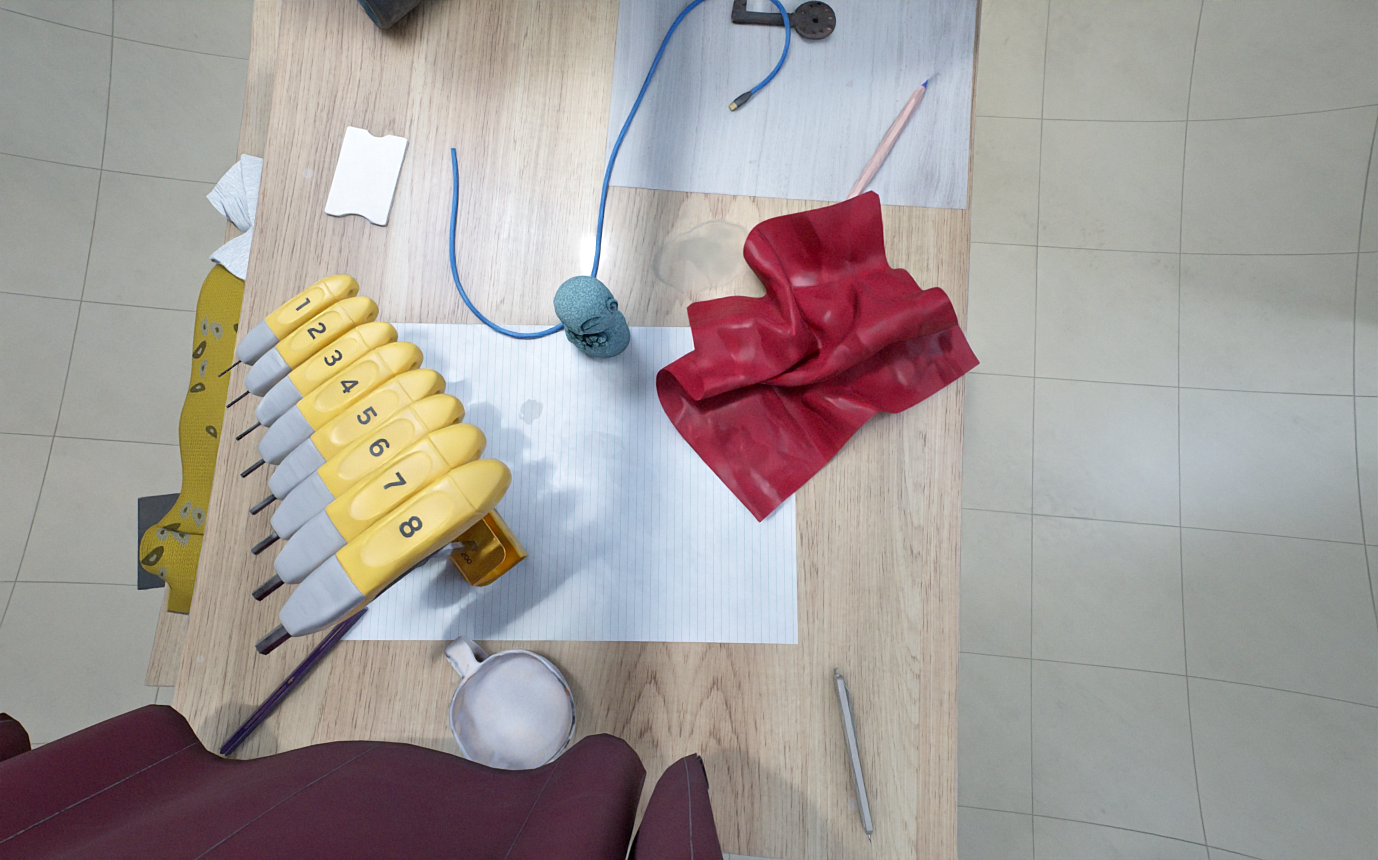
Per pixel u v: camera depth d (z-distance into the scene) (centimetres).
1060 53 173.5
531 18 75.7
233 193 96.4
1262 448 161.1
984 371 163.9
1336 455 160.8
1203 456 161.0
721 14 75.5
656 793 45.9
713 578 68.1
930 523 68.6
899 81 74.3
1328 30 172.6
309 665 66.5
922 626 67.4
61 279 168.8
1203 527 159.0
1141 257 167.0
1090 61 173.2
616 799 45.1
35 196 171.2
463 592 68.2
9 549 161.1
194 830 37.8
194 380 88.0
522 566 68.4
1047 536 159.1
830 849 65.0
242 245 91.2
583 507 69.1
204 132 173.2
